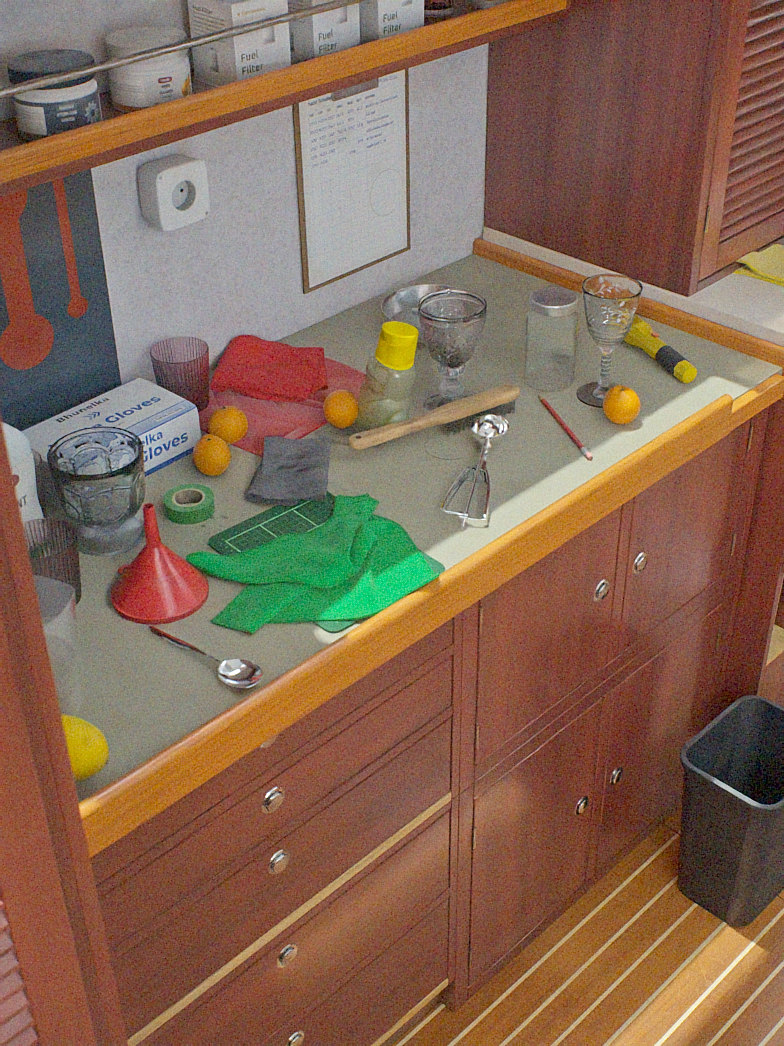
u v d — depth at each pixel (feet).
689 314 6.749
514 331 6.808
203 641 4.855
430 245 7.335
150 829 4.538
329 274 6.831
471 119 7.170
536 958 7.120
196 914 4.919
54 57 4.992
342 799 5.312
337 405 5.952
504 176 7.309
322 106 6.361
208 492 5.536
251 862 5.042
